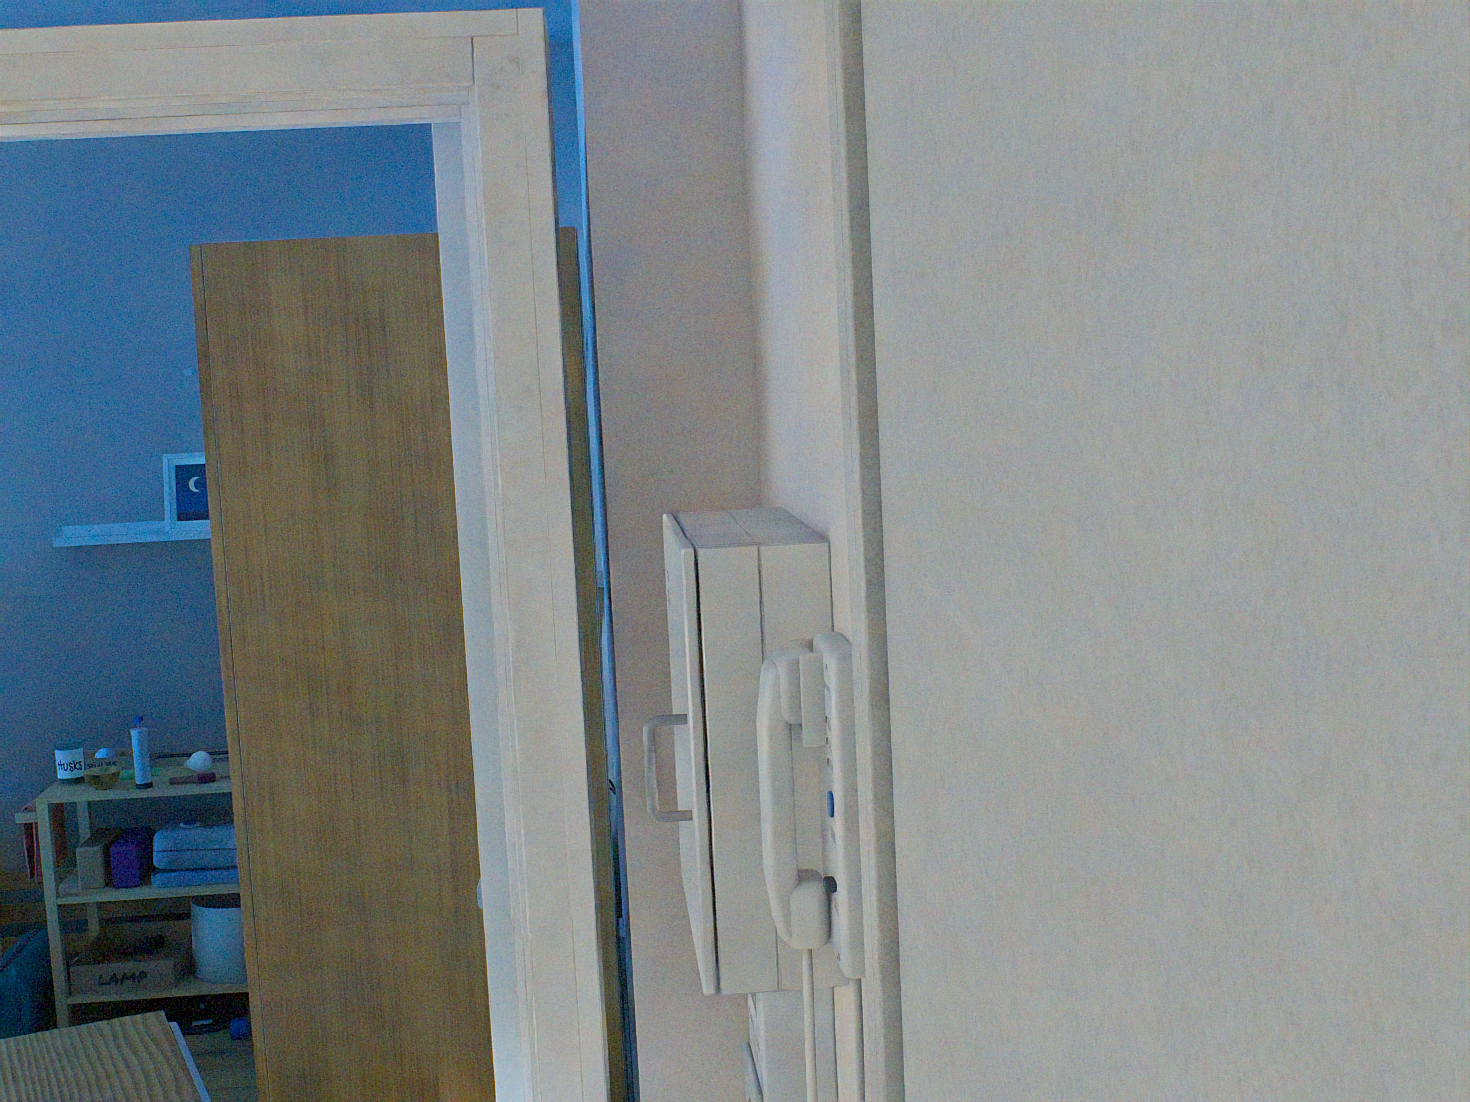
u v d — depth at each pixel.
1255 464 0.430
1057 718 0.634
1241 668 0.447
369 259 2.743
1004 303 0.678
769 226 1.503
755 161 1.589
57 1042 2.746
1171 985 0.518
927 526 0.863
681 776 1.423
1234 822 0.458
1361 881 0.381
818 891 1.147
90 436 5.268
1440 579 0.338
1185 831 0.498
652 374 1.697
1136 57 0.502
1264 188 0.414
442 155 1.683
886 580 0.996
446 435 2.780
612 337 1.690
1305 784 0.410
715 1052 1.769
